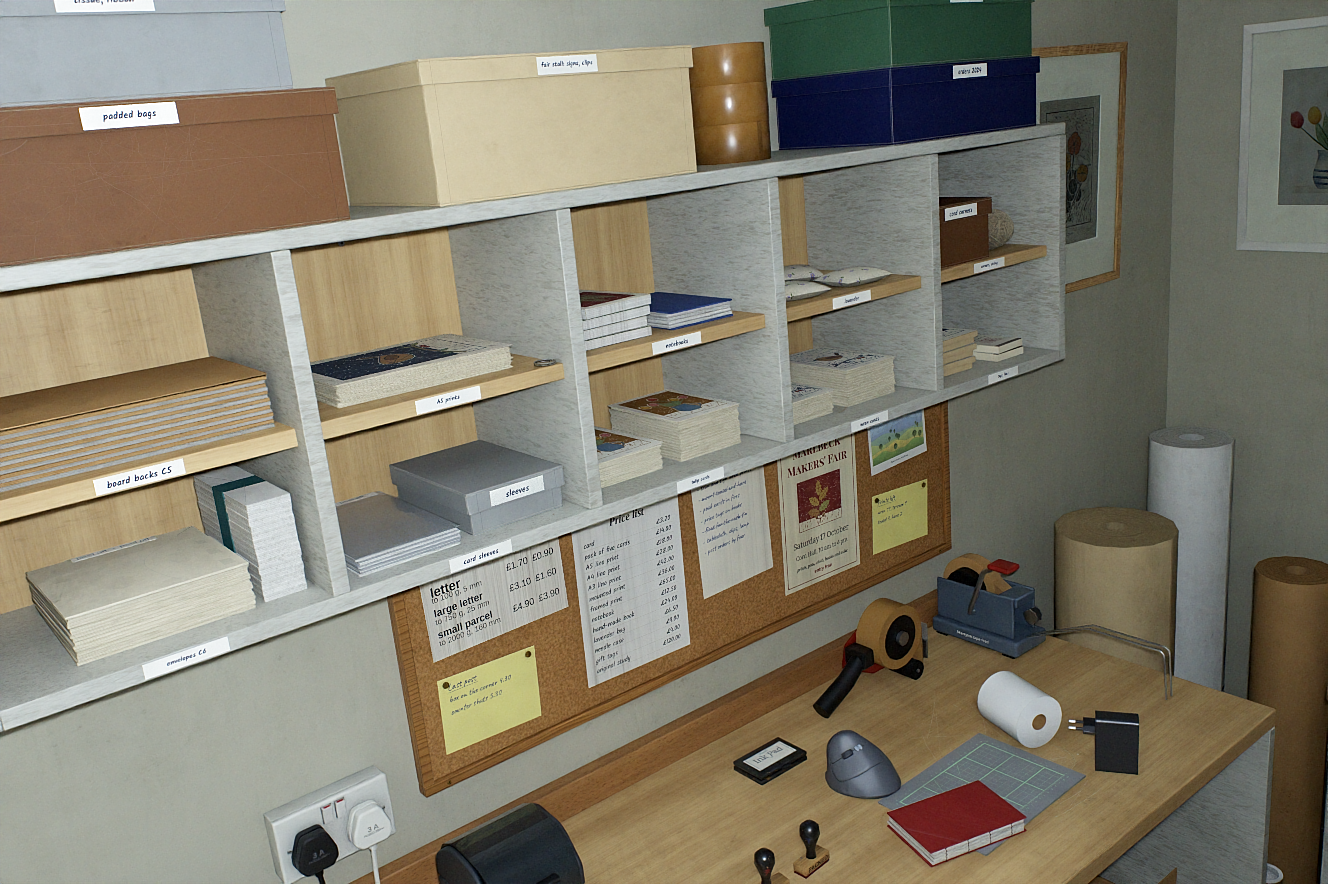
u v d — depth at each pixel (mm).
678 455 1445
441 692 1486
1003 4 1646
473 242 1356
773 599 1857
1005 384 2193
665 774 1721
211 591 1080
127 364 1191
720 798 1648
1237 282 2410
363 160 1255
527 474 1278
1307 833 2231
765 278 1432
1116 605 2114
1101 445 2449
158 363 1211
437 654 1471
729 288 1489
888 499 2001
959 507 2161
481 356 1245
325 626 1386
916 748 1727
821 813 1592
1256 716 1726
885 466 1981
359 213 1157
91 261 934
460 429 1452
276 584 1123
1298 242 2282
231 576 1090
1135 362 2484
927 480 2064
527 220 1253
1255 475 2480
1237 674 2623
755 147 1460
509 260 1302
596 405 1580
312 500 1096
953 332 1769
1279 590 2119
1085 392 2376
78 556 1190
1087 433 2406
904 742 1746
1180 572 2347
